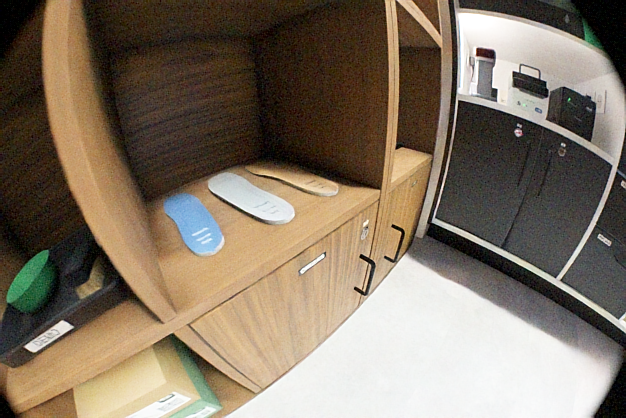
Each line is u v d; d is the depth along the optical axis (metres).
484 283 0.514
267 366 0.300
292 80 0.340
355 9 0.182
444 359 0.355
